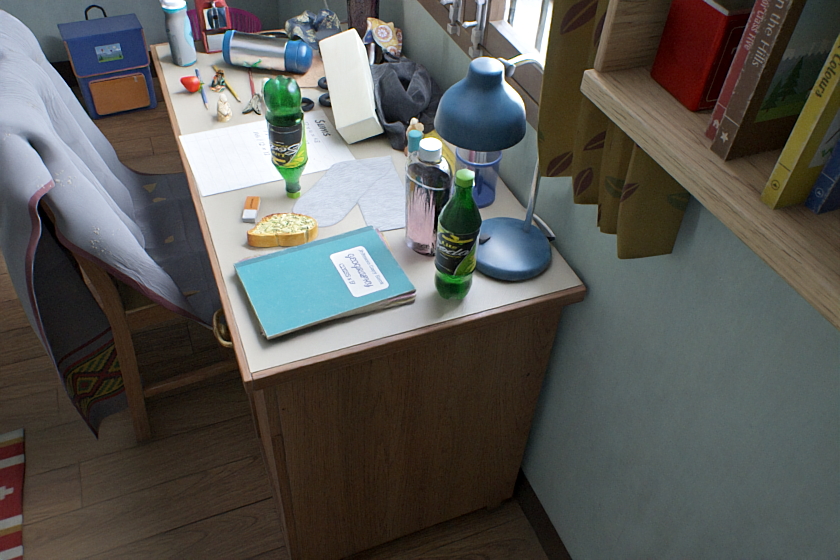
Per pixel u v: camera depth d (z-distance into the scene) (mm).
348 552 1524
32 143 1153
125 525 1614
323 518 1385
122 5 2805
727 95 556
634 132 614
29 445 1748
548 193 1228
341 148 1411
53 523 1610
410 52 1693
